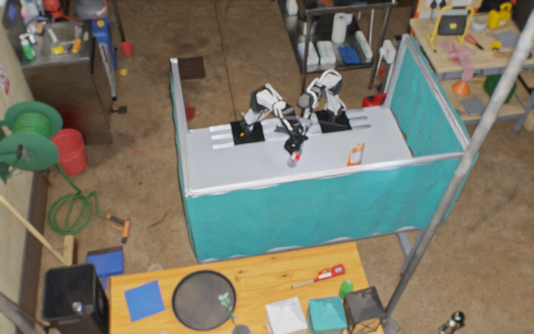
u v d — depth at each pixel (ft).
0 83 10.081
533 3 11.156
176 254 11.284
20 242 10.152
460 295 10.744
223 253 8.493
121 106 13.339
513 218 11.957
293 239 8.620
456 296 10.730
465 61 11.110
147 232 11.619
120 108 13.294
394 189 7.954
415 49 9.171
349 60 14.100
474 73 11.547
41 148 9.271
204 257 8.543
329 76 9.056
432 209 8.615
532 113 13.466
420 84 9.399
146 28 16.239
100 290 9.705
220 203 7.347
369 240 11.561
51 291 9.329
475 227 11.796
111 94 13.462
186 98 14.292
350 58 14.109
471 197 12.323
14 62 11.082
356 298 6.858
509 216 11.991
